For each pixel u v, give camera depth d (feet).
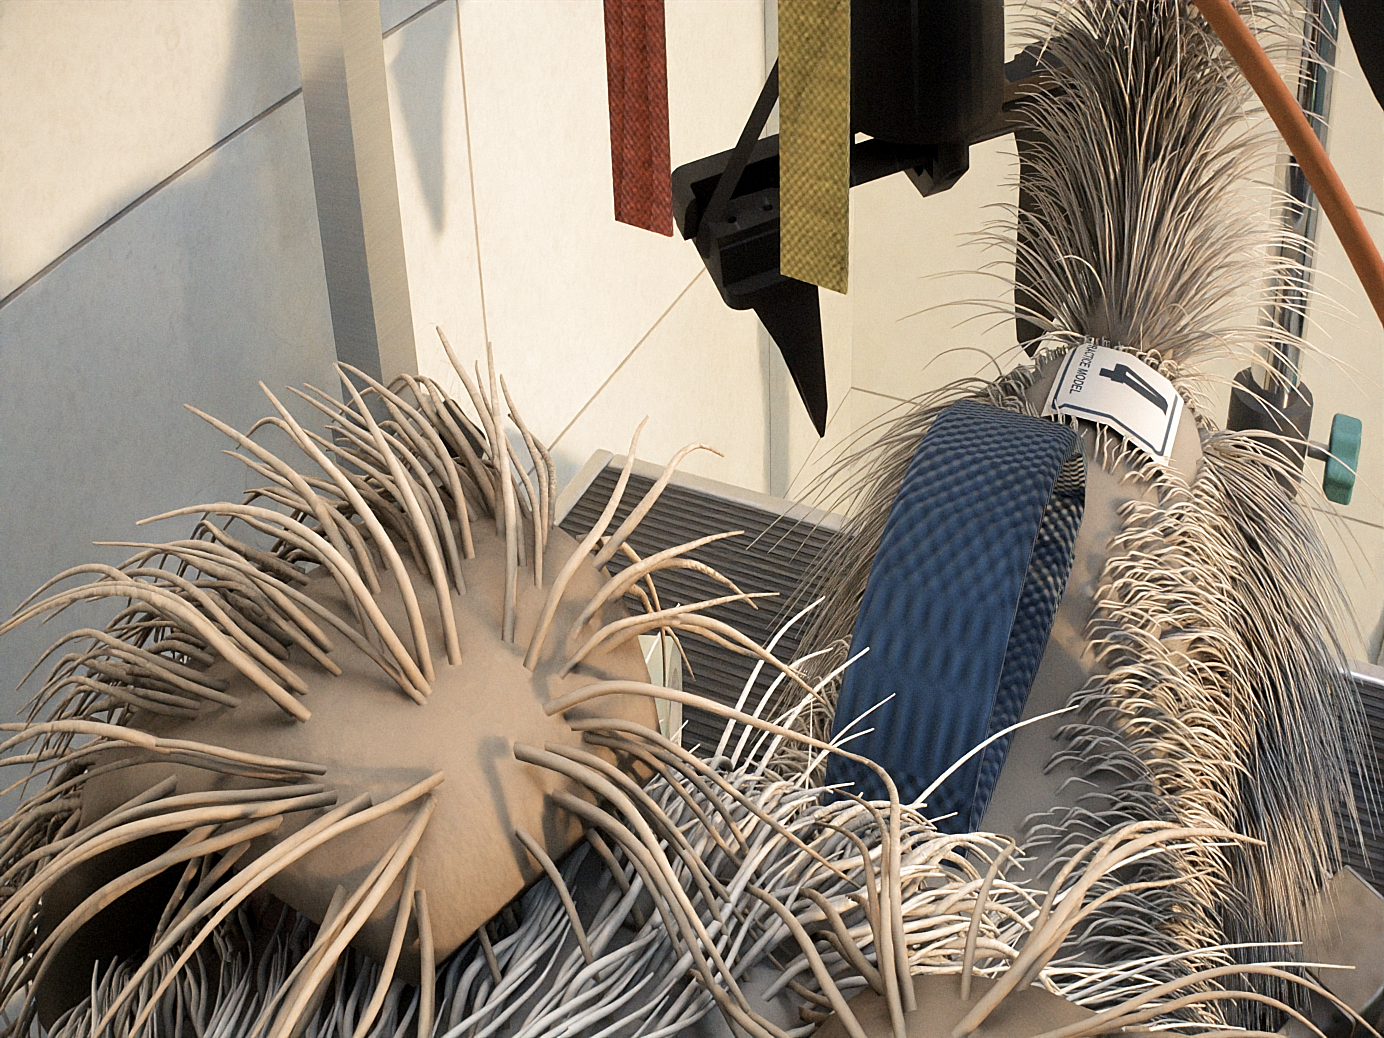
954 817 0.686
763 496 2.360
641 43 0.721
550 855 0.275
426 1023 0.247
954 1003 0.255
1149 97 1.137
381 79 1.794
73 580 1.677
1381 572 4.010
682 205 1.391
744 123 3.450
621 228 2.943
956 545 0.722
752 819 0.321
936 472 0.756
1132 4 1.051
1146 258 1.150
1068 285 1.226
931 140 1.376
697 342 3.411
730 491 2.374
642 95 0.734
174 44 1.680
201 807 0.266
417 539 0.321
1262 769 1.033
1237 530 1.031
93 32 1.544
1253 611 1.043
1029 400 1.058
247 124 1.843
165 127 1.696
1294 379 2.553
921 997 0.259
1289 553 1.067
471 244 2.429
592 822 0.283
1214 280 1.121
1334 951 1.465
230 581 0.288
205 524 0.345
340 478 0.278
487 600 0.297
